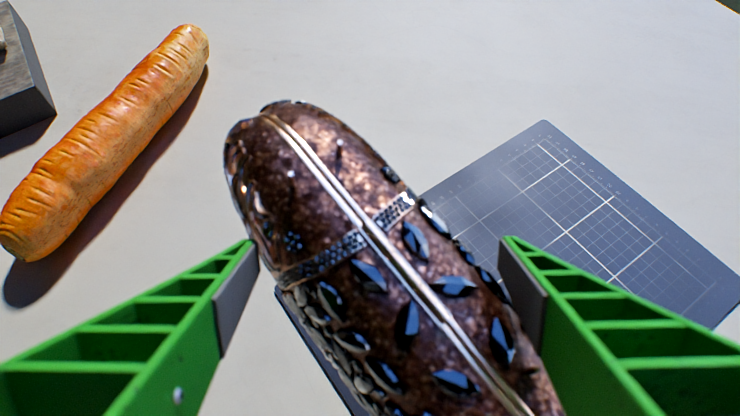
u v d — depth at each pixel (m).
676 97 0.467
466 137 0.446
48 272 0.381
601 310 0.108
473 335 0.129
